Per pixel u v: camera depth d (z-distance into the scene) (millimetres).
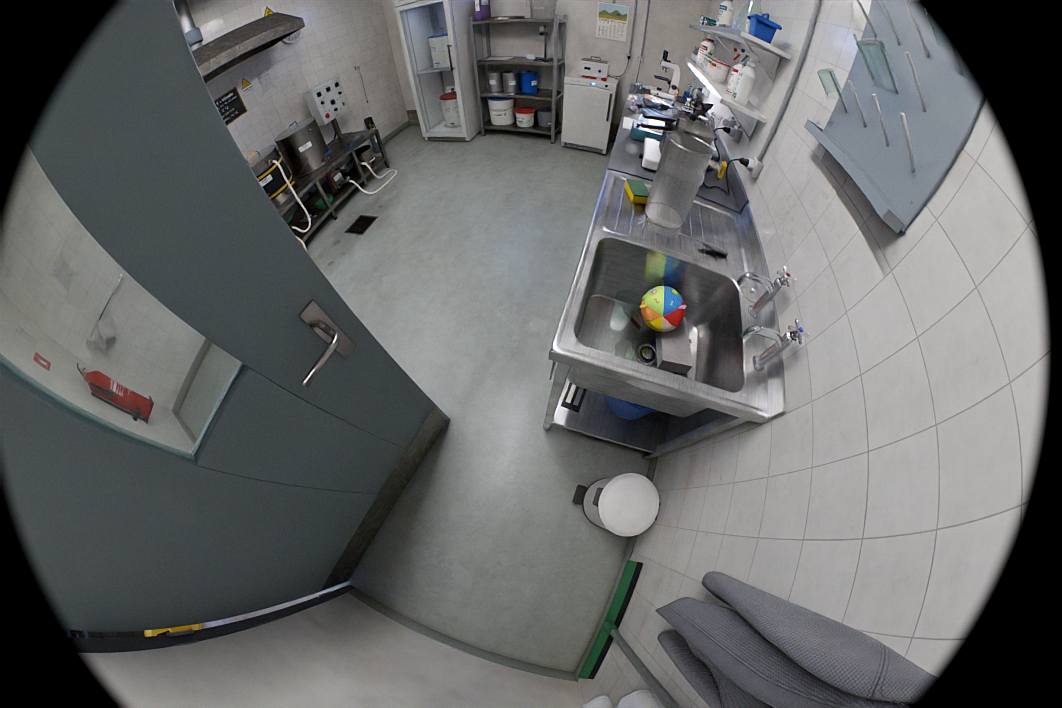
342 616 814
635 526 938
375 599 1088
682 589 632
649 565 911
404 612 1066
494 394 1591
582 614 1058
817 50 257
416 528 1278
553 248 2058
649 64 1913
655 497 984
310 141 1800
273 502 555
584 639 990
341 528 913
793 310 581
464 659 853
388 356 829
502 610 1086
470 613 1078
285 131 1692
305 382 503
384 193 2530
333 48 1657
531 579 1159
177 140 142
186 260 239
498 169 2597
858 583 150
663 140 971
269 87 1358
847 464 292
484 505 1333
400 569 1176
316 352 570
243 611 445
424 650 827
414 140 3104
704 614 360
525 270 1970
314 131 1782
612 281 1023
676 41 1565
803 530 336
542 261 2003
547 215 2233
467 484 1381
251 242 334
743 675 161
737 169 1012
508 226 2182
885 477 194
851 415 318
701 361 931
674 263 848
